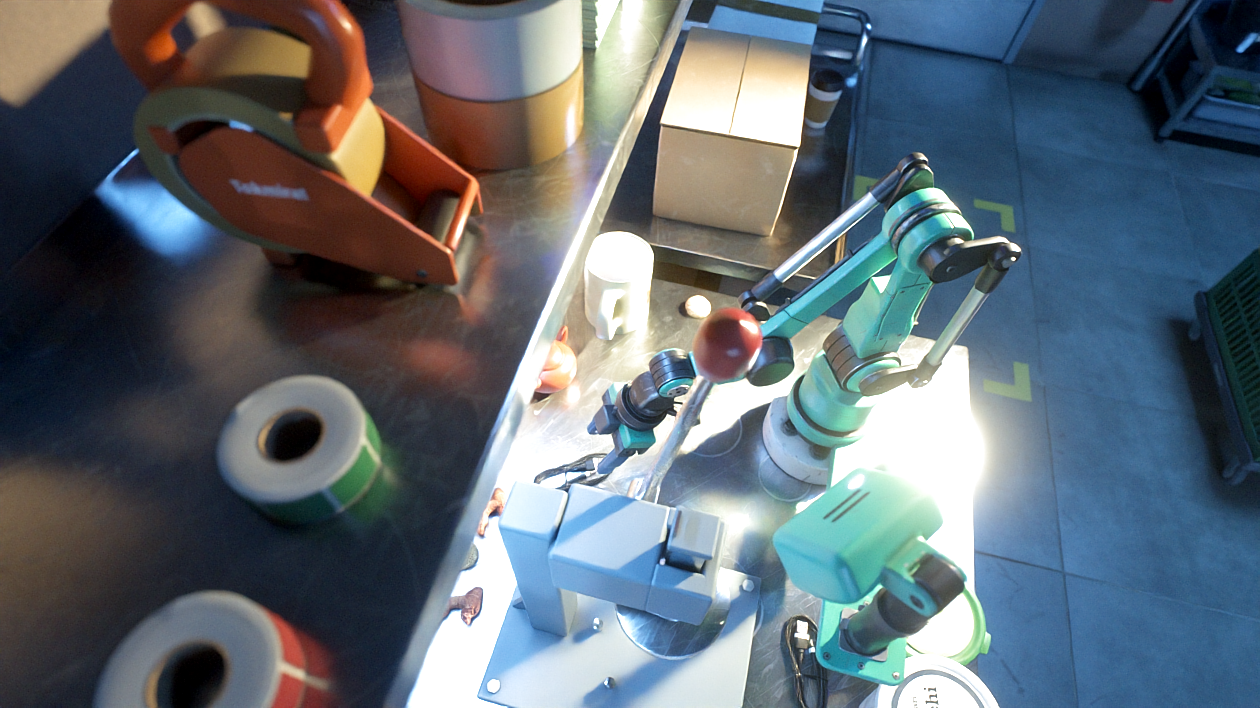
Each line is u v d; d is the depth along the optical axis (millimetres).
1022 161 2693
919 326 2187
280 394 298
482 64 368
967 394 1003
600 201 425
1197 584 1738
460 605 787
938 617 741
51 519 286
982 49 3076
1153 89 3021
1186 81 2810
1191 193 2630
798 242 1208
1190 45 2843
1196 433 2001
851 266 649
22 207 326
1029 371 2104
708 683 752
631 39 516
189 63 294
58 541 281
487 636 780
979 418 1998
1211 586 1737
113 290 357
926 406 987
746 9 1329
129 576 274
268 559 281
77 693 249
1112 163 2713
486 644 775
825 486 908
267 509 277
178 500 293
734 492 897
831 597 415
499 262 381
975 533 1792
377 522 292
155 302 354
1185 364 2147
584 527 516
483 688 738
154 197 396
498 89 381
